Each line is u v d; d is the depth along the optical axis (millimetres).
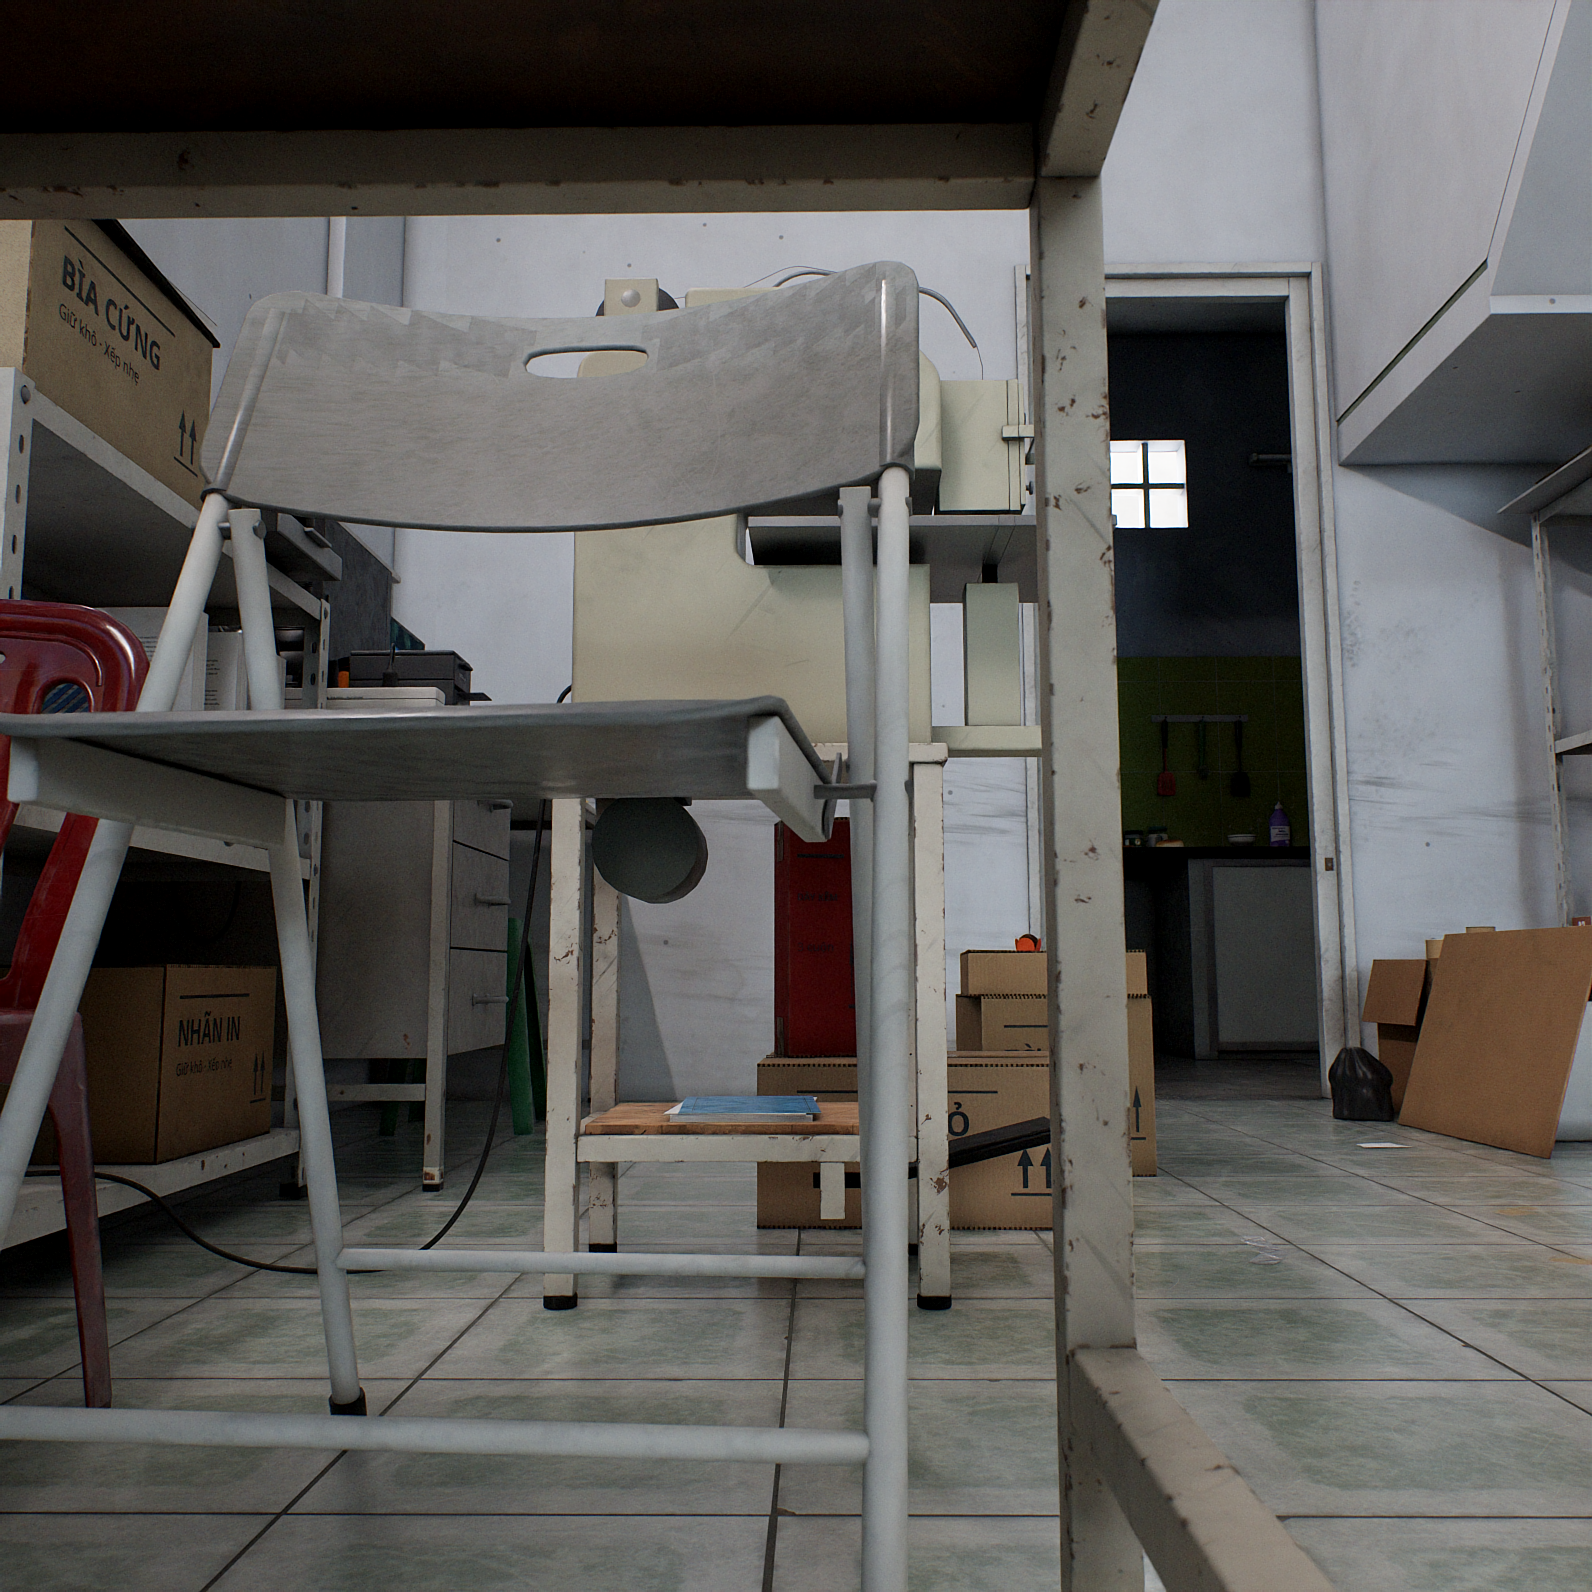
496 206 742
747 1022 3857
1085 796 679
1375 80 3736
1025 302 4086
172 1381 1180
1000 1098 1888
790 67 681
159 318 1735
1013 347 4083
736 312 995
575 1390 1151
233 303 3033
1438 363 3367
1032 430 1645
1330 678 3948
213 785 798
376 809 2318
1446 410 3636
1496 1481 939
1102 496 697
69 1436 631
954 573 1695
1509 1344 1287
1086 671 686
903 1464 593
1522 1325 1356
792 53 671
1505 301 3106
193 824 776
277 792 876
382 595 2967
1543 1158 2584
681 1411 1095
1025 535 1550
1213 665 6388
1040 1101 1886
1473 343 3250
